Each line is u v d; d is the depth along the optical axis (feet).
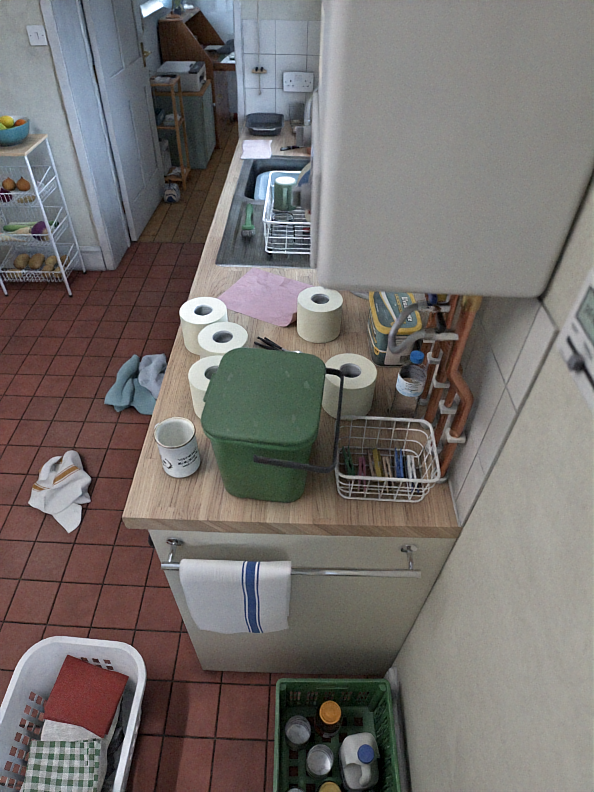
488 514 2.590
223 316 3.872
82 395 7.848
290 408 2.708
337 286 2.003
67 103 8.159
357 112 1.541
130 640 5.269
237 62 7.719
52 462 6.710
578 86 1.461
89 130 8.815
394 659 4.705
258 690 4.958
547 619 1.925
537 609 2.012
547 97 1.488
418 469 3.256
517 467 2.265
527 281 1.956
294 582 3.532
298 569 3.006
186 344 4.022
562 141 1.578
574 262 1.818
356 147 1.617
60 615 5.430
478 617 2.660
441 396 3.323
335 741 4.614
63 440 7.197
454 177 1.677
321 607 3.839
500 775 2.251
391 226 1.811
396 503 3.070
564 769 1.718
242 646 4.521
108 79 9.146
